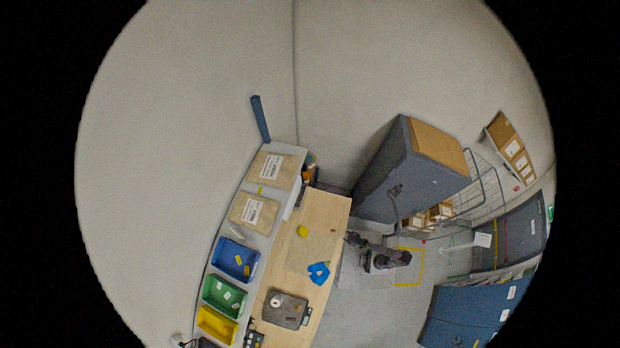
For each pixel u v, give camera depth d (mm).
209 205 511
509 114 350
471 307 493
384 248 678
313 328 720
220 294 428
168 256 279
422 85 714
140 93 123
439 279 1511
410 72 680
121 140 109
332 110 1178
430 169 773
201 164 428
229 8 205
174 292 258
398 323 1203
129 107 106
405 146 804
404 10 340
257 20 357
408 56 594
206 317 337
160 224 262
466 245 1246
